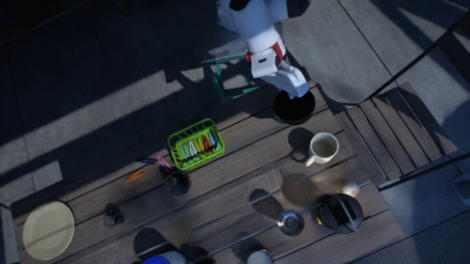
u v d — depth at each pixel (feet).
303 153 3.173
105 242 3.243
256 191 3.141
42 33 7.393
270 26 2.304
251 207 3.103
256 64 2.419
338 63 5.947
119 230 3.256
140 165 3.429
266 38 2.336
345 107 5.678
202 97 6.213
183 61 6.528
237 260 2.982
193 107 6.181
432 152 3.789
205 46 4.241
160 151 3.438
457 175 5.050
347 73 5.860
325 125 3.220
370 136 3.965
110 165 3.488
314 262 2.868
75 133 6.453
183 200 3.237
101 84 6.699
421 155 3.800
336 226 2.435
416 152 3.819
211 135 3.384
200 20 4.378
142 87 6.508
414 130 3.898
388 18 6.047
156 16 6.985
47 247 3.302
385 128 3.963
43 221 3.395
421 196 5.048
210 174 3.270
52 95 6.826
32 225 3.398
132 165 3.444
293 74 2.412
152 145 3.474
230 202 3.151
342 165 3.076
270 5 2.366
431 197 5.019
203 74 6.360
